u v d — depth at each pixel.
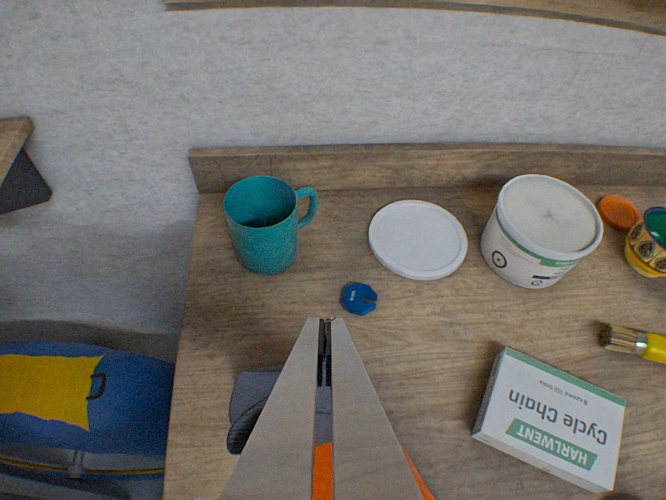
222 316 0.459
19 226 0.619
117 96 0.450
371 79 0.462
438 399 0.413
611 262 0.523
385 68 0.451
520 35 0.422
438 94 0.484
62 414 0.629
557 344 0.452
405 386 0.420
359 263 0.508
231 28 0.399
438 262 0.504
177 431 0.386
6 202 0.458
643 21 0.384
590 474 0.345
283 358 0.433
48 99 0.440
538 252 0.434
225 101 0.471
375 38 0.420
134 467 1.028
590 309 0.480
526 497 0.359
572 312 0.477
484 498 0.359
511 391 0.391
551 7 0.377
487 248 0.503
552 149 0.546
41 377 0.640
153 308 0.879
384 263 0.503
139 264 0.736
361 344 0.445
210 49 0.416
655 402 0.412
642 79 0.470
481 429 0.370
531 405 0.383
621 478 0.367
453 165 0.557
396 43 0.426
